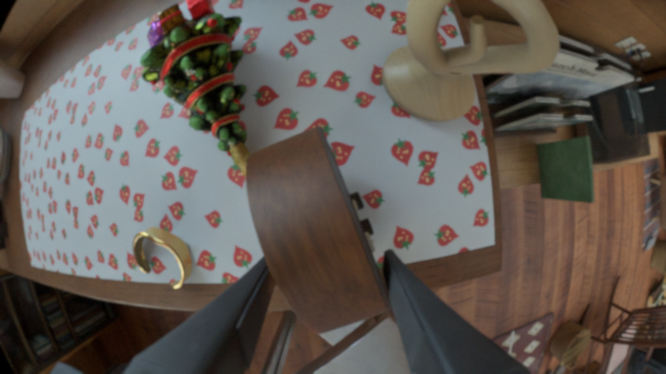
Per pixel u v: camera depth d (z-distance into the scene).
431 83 0.192
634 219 1.202
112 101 0.220
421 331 0.073
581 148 0.406
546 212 1.173
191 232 0.226
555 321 1.200
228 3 0.220
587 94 0.406
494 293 1.179
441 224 0.230
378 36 0.224
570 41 0.243
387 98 0.226
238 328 0.071
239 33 0.221
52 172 0.219
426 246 0.230
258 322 0.092
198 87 0.171
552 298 1.192
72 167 0.220
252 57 0.222
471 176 0.229
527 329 1.187
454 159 0.228
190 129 0.223
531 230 1.174
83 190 0.222
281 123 0.225
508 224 1.169
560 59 0.260
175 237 0.221
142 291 0.228
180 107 0.222
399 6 0.223
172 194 0.225
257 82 0.223
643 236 1.211
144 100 0.221
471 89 0.210
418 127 0.227
